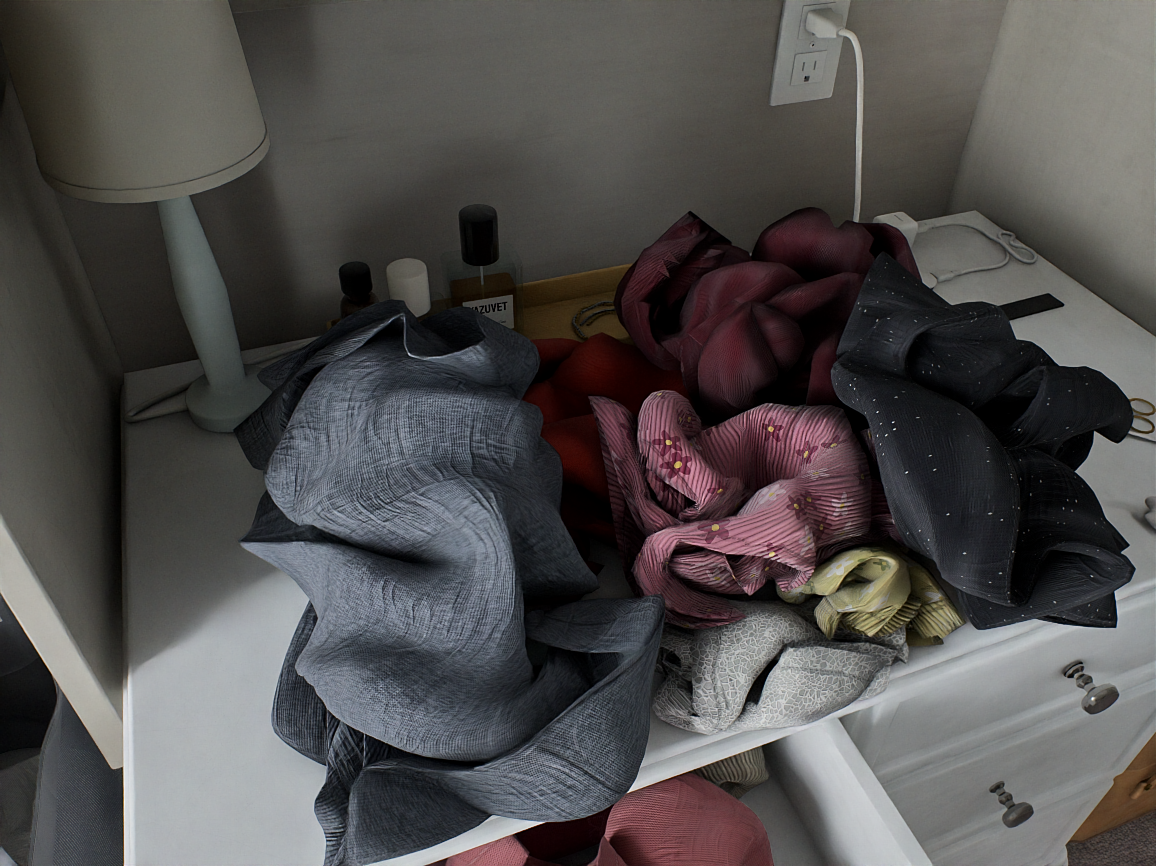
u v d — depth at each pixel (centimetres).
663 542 50.0
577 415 64.7
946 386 54.0
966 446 48.4
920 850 52.9
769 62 87.0
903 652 53.3
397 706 42.2
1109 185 85.9
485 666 44.1
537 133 83.2
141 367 83.8
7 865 53.4
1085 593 49.1
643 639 47.1
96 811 80.6
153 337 82.4
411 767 43.2
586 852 59.6
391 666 43.6
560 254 92.3
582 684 48.2
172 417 71.1
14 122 64.1
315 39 71.6
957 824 83.3
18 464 47.6
